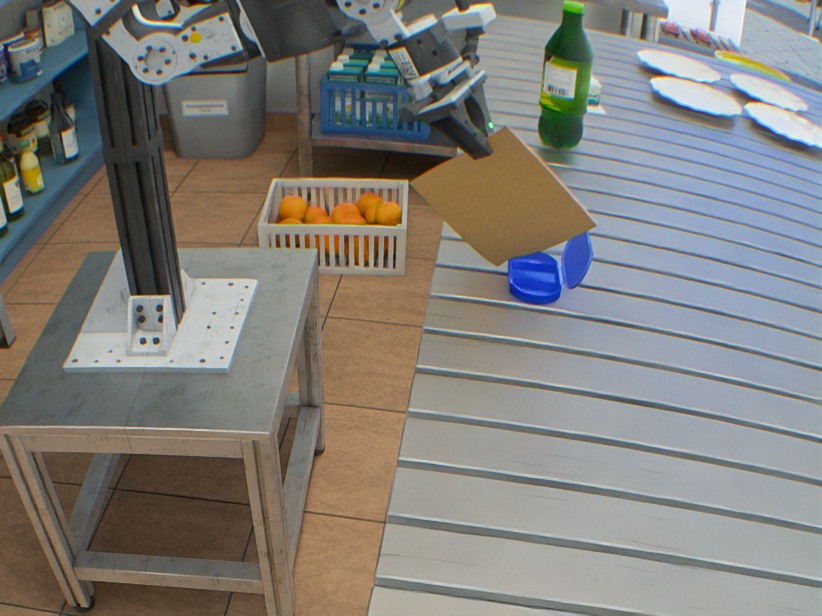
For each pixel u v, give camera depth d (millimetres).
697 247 865
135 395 1154
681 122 1091
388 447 1744
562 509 643
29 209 2177
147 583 1427
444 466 669
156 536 1621
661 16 1562
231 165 2458
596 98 1064
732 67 1328
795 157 1066
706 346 760
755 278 838
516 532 633
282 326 1232
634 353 749
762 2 4998
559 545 637
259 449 1146
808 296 828
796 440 694
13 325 2012
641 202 918
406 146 2107
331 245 2011
